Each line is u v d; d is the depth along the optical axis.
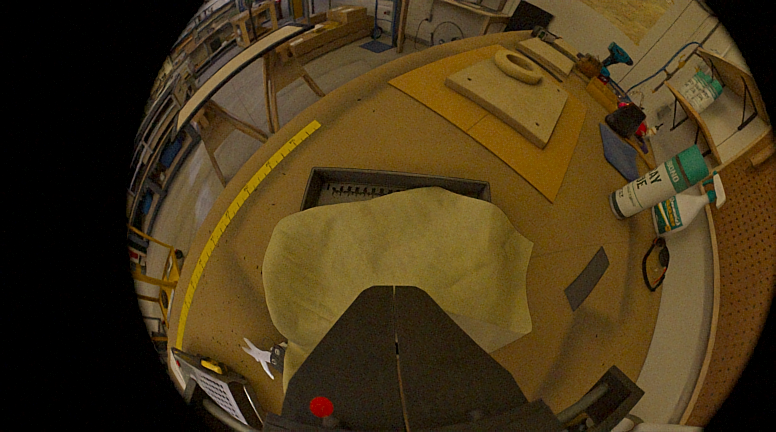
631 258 0.312
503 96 0.325
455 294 0.175
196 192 0.670
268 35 0.495
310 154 0.219
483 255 0.193
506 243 0.224
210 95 0.289
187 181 0.622
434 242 0.191
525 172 0.292
